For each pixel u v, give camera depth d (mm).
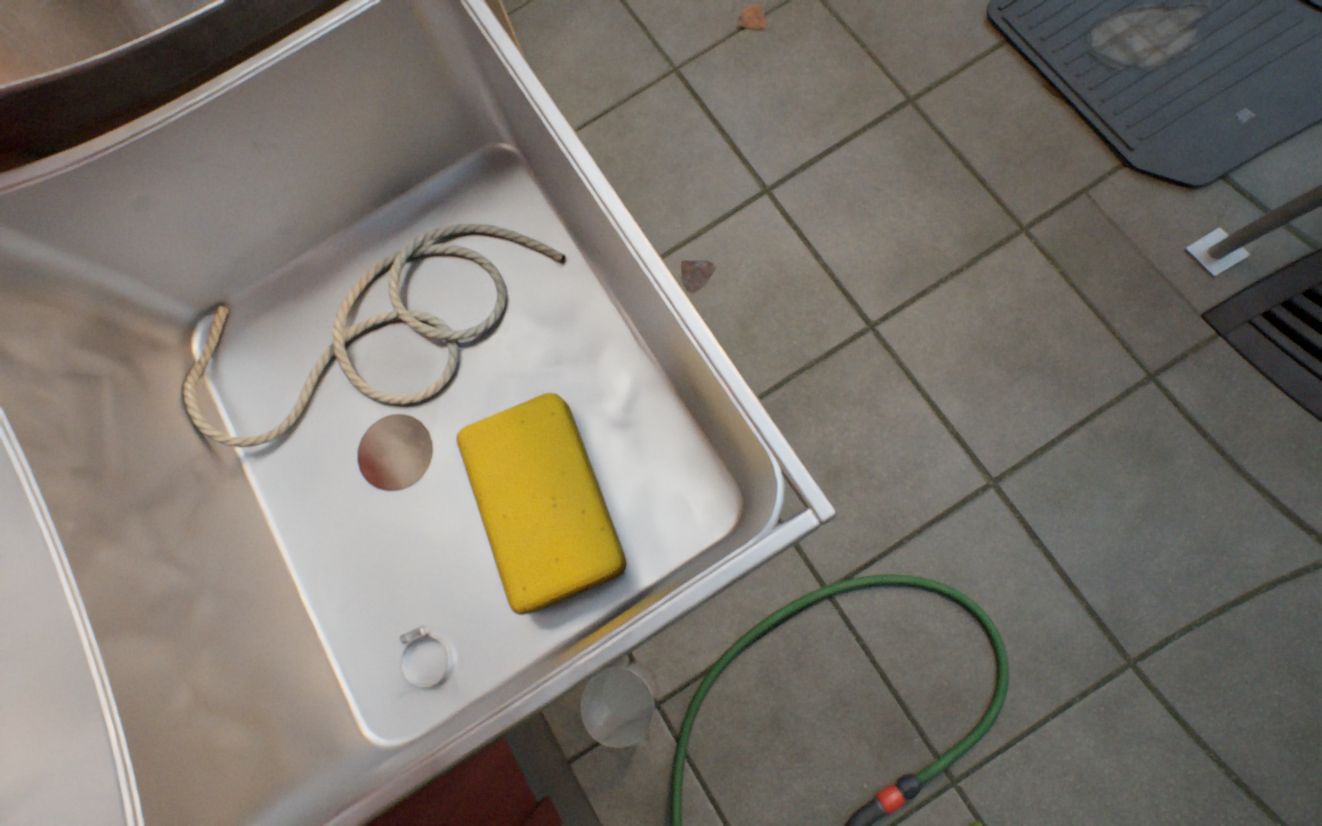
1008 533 1226
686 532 610
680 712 1209
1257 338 1264
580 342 664
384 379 674
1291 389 1238
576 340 665
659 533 612
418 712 596
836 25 1511
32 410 500
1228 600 1168
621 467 630
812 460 1290
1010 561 1214
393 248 708
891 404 1301
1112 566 1196
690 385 551
